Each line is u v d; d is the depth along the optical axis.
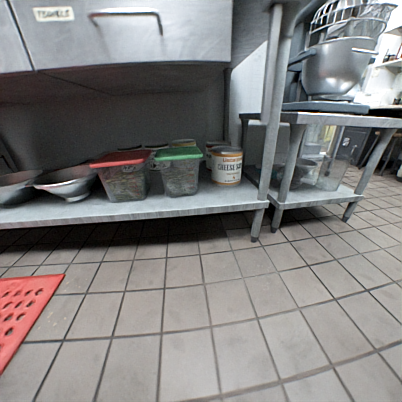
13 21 0.282
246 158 1.323
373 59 0.576
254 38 0.534
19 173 0.770
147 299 0.534
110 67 0.369
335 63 0.537
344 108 0.594
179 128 1.143
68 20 0.296
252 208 0.658
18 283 0.552
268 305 0.504
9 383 0.319
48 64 0.327
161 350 0.402
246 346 0.404
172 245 0.781
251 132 1.219
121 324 0.457
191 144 0.971
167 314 0.489
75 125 1.026
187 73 0.477
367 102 1.742
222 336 0.429
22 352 0.374
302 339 0.407
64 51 0.321
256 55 0.960
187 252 0.740
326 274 0.591
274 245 0.757
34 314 0.456
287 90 0.835
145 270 0.647
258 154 1.317
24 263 0.654
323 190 0.844
